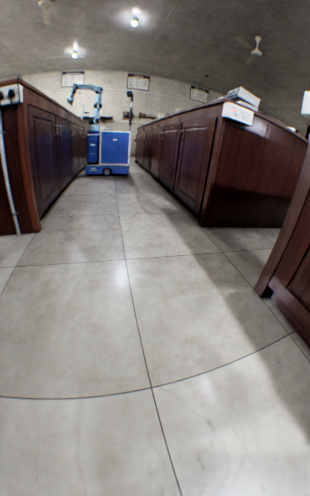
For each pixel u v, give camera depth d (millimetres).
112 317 605
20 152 738
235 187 1220
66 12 1391
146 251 980
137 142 3898
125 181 2371
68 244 949
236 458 265
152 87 4878
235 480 221
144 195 1866
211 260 979
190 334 583
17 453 204
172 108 5459
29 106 677
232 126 962
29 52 2285
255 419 345
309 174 473
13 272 696
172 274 844
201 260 968
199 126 1177
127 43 2661
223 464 257
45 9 1040
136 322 602
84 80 4168
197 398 405
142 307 662
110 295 690
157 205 1633
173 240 1116
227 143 1021
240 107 852
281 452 257
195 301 716
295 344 548
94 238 1033
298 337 575
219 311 680
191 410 376
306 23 1019
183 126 1440
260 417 348
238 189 1236
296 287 557
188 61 3390
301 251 534
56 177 1364
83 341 508
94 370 439
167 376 455
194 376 459
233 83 4213
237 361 502
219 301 726
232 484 214
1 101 522
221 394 414
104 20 1776
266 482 203
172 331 588
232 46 2289
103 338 531
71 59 3156
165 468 253
